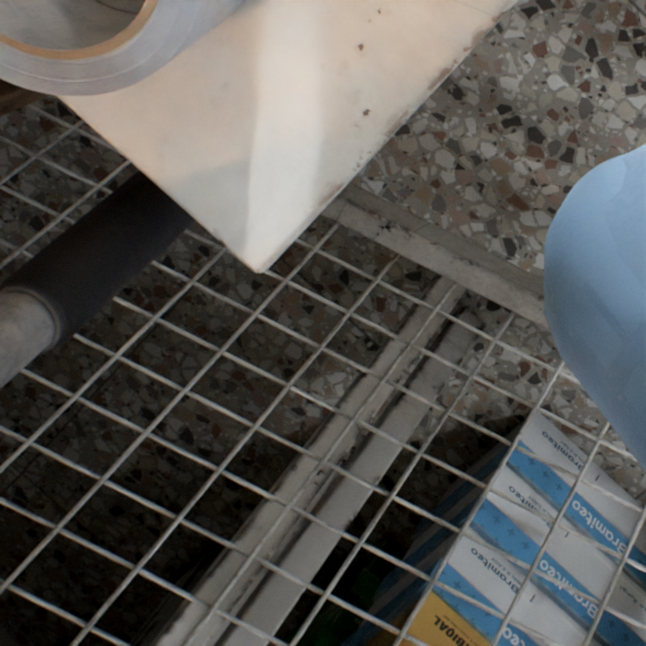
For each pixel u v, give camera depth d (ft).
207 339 5.404
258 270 2.085
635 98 4.642
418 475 5.405
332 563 5.660
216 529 5.736
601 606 3.775
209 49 1.969
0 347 1.889
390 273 5.107
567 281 0.377
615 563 4.983
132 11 1.928
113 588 5.982
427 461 5.371
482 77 4.743
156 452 5.664
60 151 5.248
